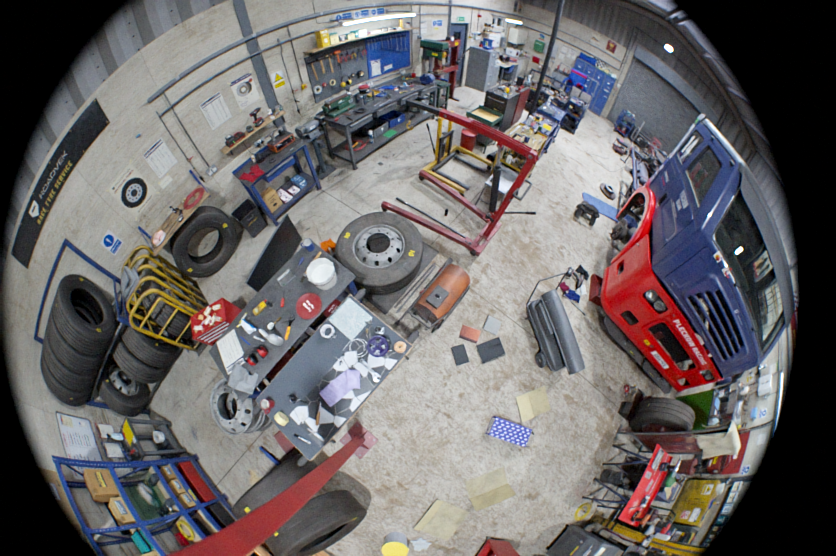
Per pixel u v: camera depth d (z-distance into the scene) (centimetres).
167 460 152.7
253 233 321.6
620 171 395.5
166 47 69.8
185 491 140.9
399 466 214.0
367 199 345.7
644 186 217.4
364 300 285.3
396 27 246.1
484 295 283.2
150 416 218.9
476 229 319.9
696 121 75.0
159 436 185.7
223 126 205.9
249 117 226.3
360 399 167.4
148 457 159.0
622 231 237.8
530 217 328.3
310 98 275.0
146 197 170.2
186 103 144.4
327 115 304.0
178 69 104.4
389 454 219.5
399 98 326.1
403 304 280.5
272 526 48.6
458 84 512.0
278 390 169.8
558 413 224.2
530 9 354.4
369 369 174.9
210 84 151.5
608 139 458.2
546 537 158.4
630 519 92.6
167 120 138.4
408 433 227.9
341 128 311.8
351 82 288.3
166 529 88.0
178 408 229.8
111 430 123.6
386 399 242.4
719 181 53.7
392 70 334.6
